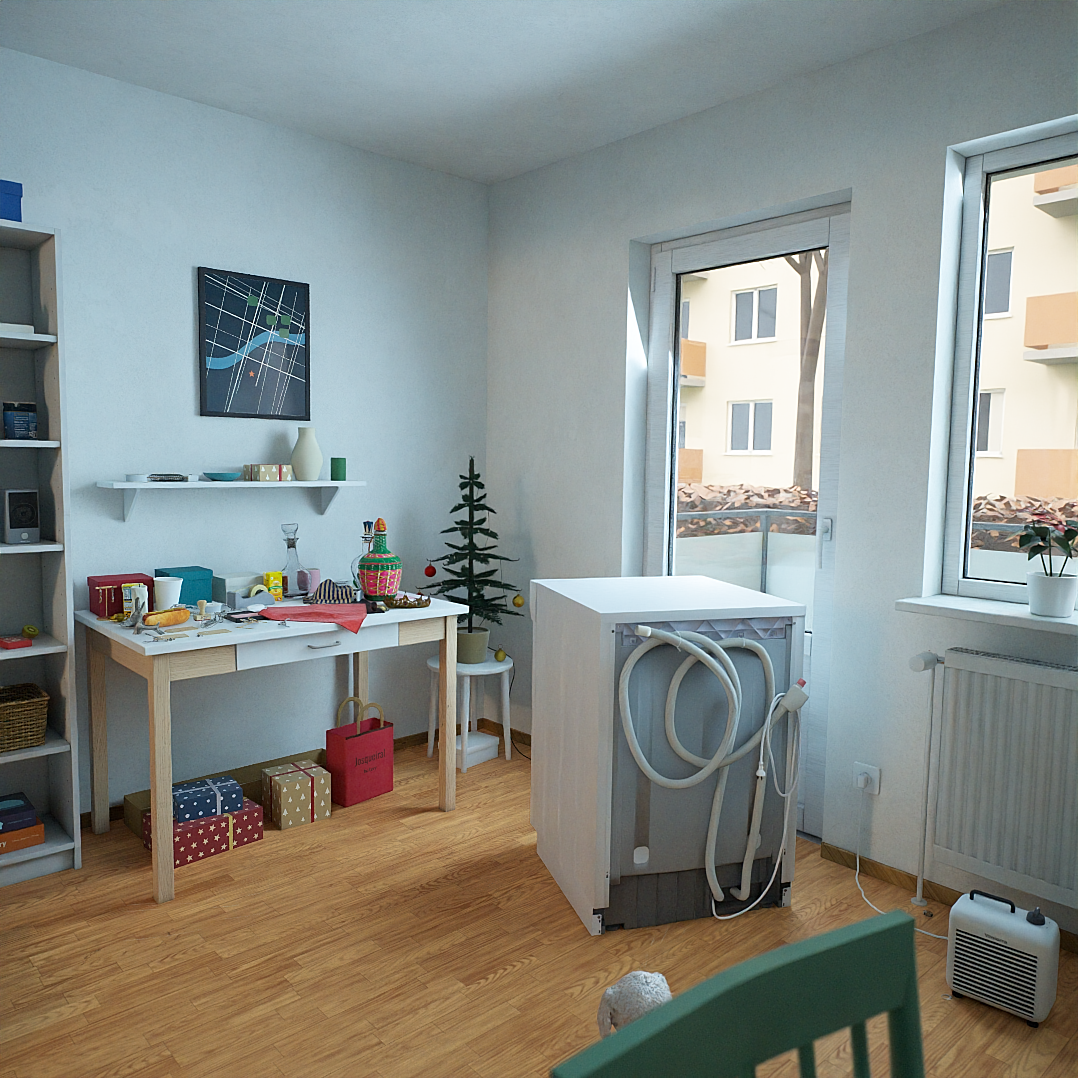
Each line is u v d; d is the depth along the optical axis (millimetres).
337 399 3476
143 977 2115
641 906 2367
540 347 3700
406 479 3723
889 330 2578
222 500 3194
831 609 2866
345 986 2091
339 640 2788
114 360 2912
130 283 2927
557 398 3638
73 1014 1971
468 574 3650
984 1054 1885
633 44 2559
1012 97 2302
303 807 2998
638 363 3392
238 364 3180
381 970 2159
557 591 2588
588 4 2338
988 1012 2030
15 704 2535
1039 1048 1907
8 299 2666
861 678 2695
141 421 2984
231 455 3204
